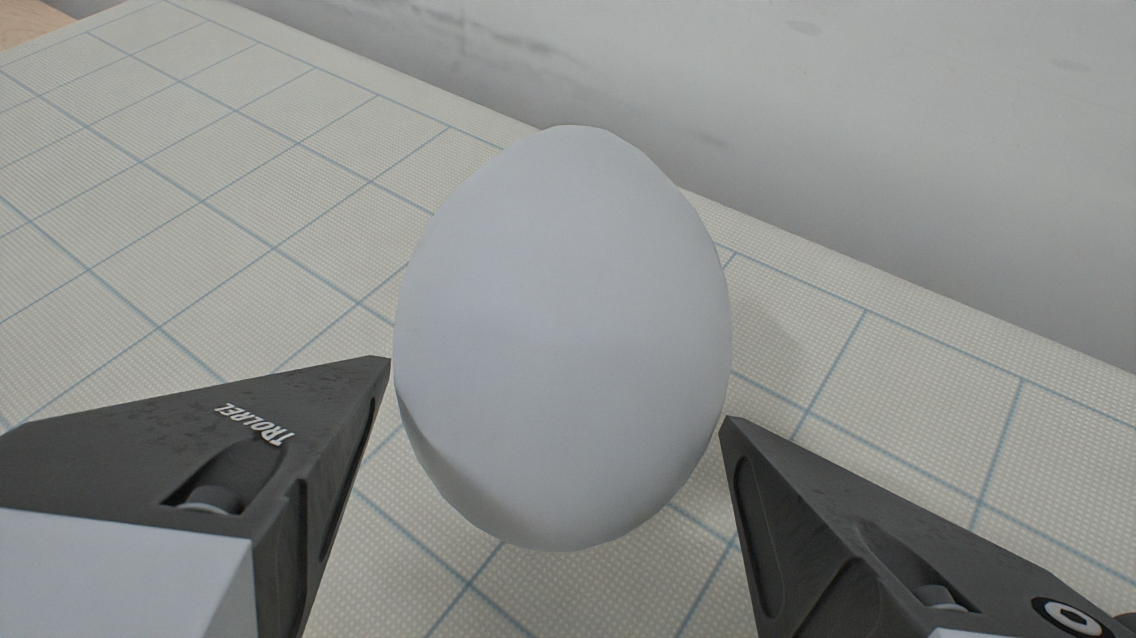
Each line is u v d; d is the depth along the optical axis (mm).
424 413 99
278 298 234
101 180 283
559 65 316
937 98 219
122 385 211
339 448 87
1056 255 229
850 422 193
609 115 317
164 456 69
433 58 372
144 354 219
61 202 274
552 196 95
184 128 308
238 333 223
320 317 227
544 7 298
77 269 247
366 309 229
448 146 292
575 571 167
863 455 186
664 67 279
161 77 340
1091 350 244
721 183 302
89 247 255
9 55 361
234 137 302
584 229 92
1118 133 195
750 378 205
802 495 96
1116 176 202
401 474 187
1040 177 216
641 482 98
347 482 101
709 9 249
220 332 224
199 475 69
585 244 92
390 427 197
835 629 82
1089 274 227
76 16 704
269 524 61
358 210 265
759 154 278
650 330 92
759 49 247
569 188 96
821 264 237
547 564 169
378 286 236
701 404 101
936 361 207
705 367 99
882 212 260
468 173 278
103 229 262
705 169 302
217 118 313
